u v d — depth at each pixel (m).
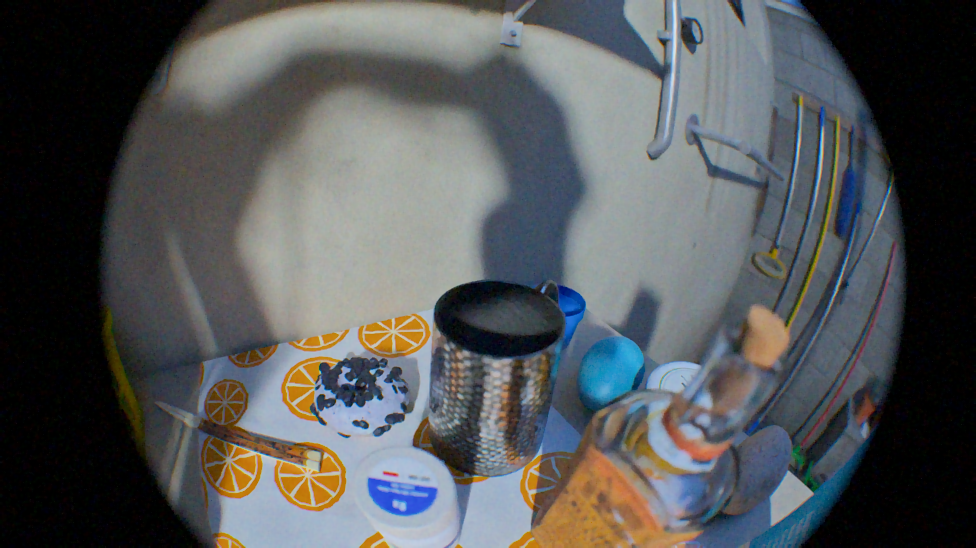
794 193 0.961
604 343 0.266
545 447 0.230
